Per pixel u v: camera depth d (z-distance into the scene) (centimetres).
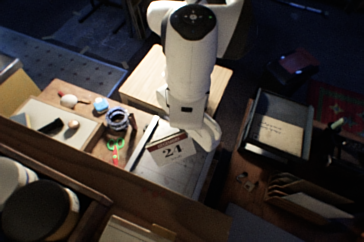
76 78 217.5
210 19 29.3
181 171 81.5
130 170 80.0
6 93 106.4
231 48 38.0
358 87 225.6
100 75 220.9
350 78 232.2
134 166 81.8
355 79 231.7
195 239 23.7
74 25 262.5
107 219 24.4
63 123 86.7
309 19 288.5
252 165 97.6
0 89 102.9
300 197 70.6
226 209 85.1
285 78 165.4
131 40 251.6
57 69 223.1
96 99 98.0
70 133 85.1
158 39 254.7
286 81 164.7
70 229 20.0
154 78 105.3
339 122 84.8
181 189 77.9
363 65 244.0
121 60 233.5
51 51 237.0
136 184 26.6
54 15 272.0
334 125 87.3
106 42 248.3
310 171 97.1
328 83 227.1
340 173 86.1
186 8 30.2
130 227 21.5
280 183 87.2
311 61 170.6
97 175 27.0
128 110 99.2
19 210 17.4
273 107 102.2
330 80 229.5
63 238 20.4
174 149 58.5
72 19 268.8
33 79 214.8
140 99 98.2
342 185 94.2
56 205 17.7
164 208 25.3
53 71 221.4
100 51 239.9
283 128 95.2
